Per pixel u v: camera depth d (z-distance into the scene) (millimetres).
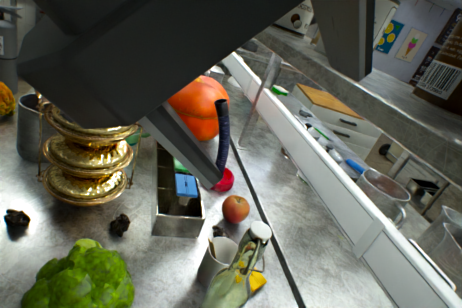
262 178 943
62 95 74
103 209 623
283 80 3343
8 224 514
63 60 62
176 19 66
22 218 515
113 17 62
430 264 418
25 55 73
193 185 607
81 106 76
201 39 71
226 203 685
